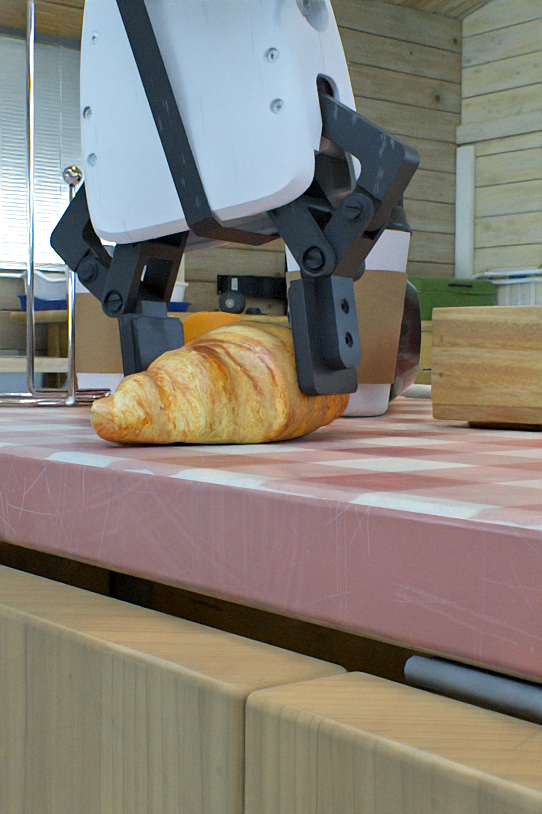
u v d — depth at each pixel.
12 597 0.350
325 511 0.287
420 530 0.263
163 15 0.458
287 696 0.251
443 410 0.550
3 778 0.339
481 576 0.250
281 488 0.302
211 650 0.289
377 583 0.274
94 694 0.301
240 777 0.258
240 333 0.452
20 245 3.729
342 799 0.231
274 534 0.302
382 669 0.406
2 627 0.338
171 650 0.289
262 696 0.252
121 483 0.356
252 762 0.252
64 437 0.463
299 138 0.435
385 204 0.437
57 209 3.801
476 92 4.840
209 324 0.563
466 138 4.842
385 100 4.662
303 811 0.240
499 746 0.219
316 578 0.290
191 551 0.329
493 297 4.616
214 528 0.321
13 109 3.696
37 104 3.750
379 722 0.233
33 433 0.485
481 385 0.537
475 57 4.841
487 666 0.251
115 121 0.472
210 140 0.450
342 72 0.463
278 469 0.340
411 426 0.556
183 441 0.422
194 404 0.419
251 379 0.436
